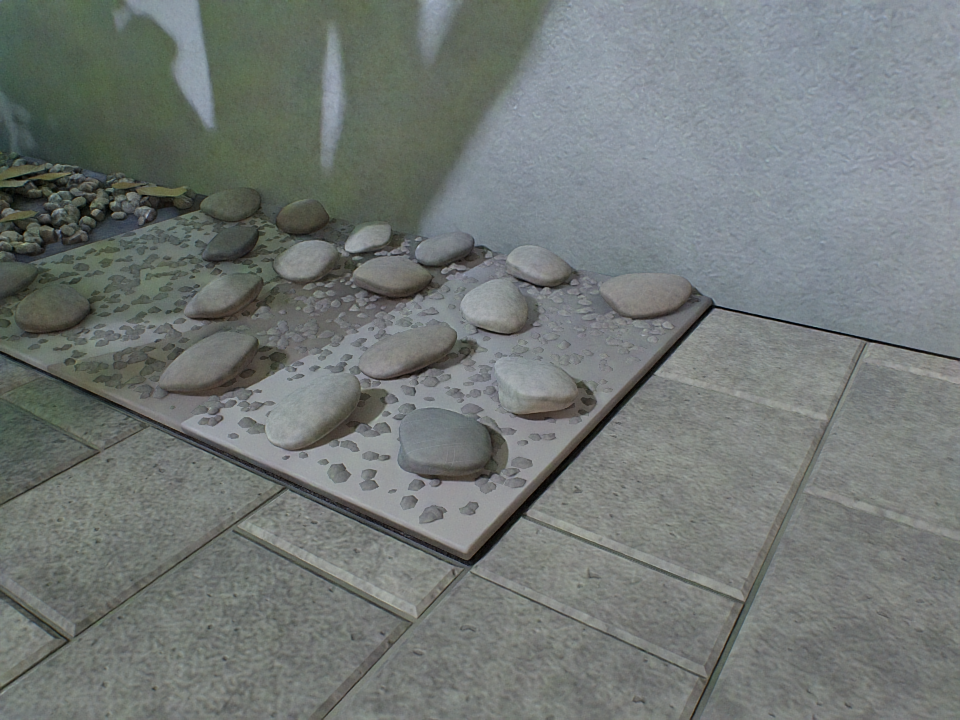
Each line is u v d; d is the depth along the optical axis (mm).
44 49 1275
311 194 1070
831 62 661
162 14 1089
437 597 451
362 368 655
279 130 1054
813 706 380
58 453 579
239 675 399
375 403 621
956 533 491
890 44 633
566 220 865
